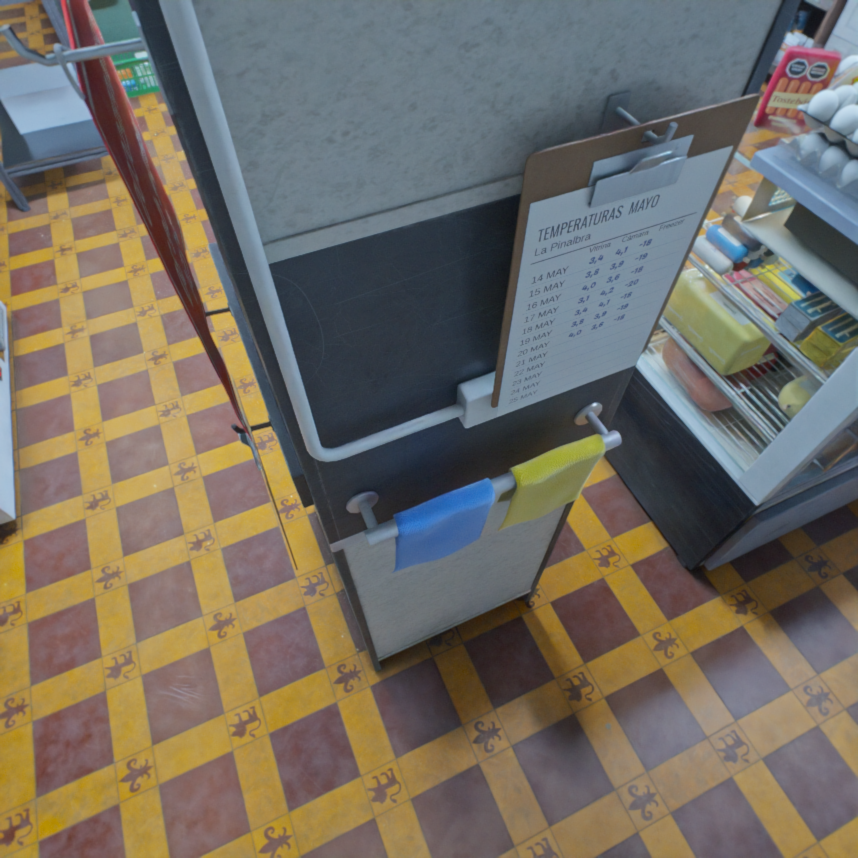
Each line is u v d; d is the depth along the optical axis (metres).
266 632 1.734
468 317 0.621
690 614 1.753
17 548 1.895
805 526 1.915
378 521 0.914
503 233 0.547
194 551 1.884
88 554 1.881
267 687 1.646
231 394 0.700
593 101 0.480
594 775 1.517
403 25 0.375
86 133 2.920
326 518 0.836
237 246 0.443
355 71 0.384
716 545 1.641
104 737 1.578
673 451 1.670
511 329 0.589
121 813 1.479
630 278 0.607
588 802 1.483
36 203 2.981
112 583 1.825
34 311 2.527
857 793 1.489
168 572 1.844
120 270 2.677
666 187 0.521
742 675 1.653
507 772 1.522
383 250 0.504
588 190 0.484
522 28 0.408
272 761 1.542
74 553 1.884
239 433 0.874
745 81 0.531
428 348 0.633
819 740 1.558
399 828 1.455
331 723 1.592
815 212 1.038
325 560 1.862
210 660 1.690
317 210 0.452
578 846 1.431
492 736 1.571
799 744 1.553
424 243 0.517
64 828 1.462
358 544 0.959
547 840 1.439
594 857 1.419
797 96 1.134
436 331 0.617
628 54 0.459
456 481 0.920
